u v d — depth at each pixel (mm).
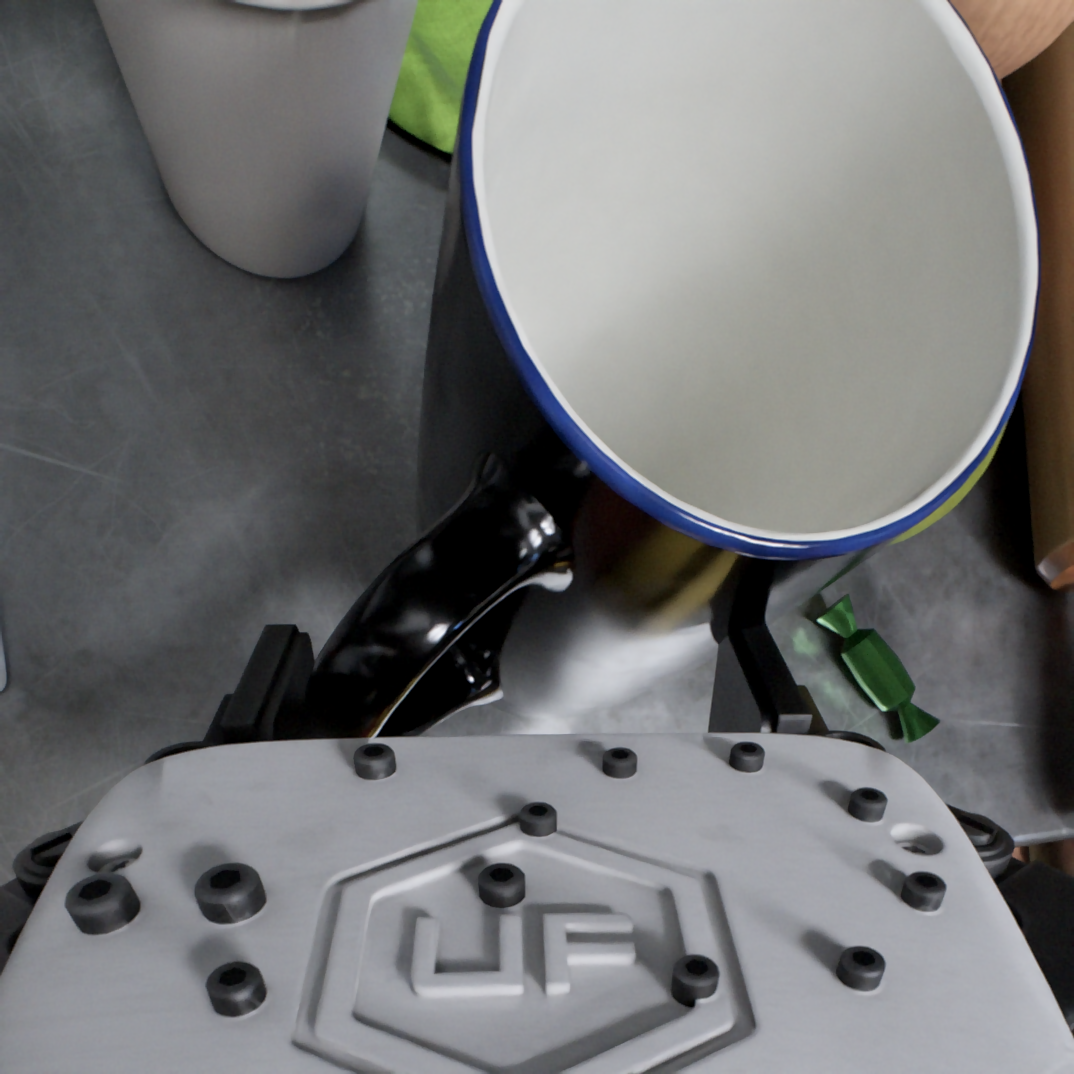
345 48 172
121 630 235
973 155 134
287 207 211
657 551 129
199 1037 73
